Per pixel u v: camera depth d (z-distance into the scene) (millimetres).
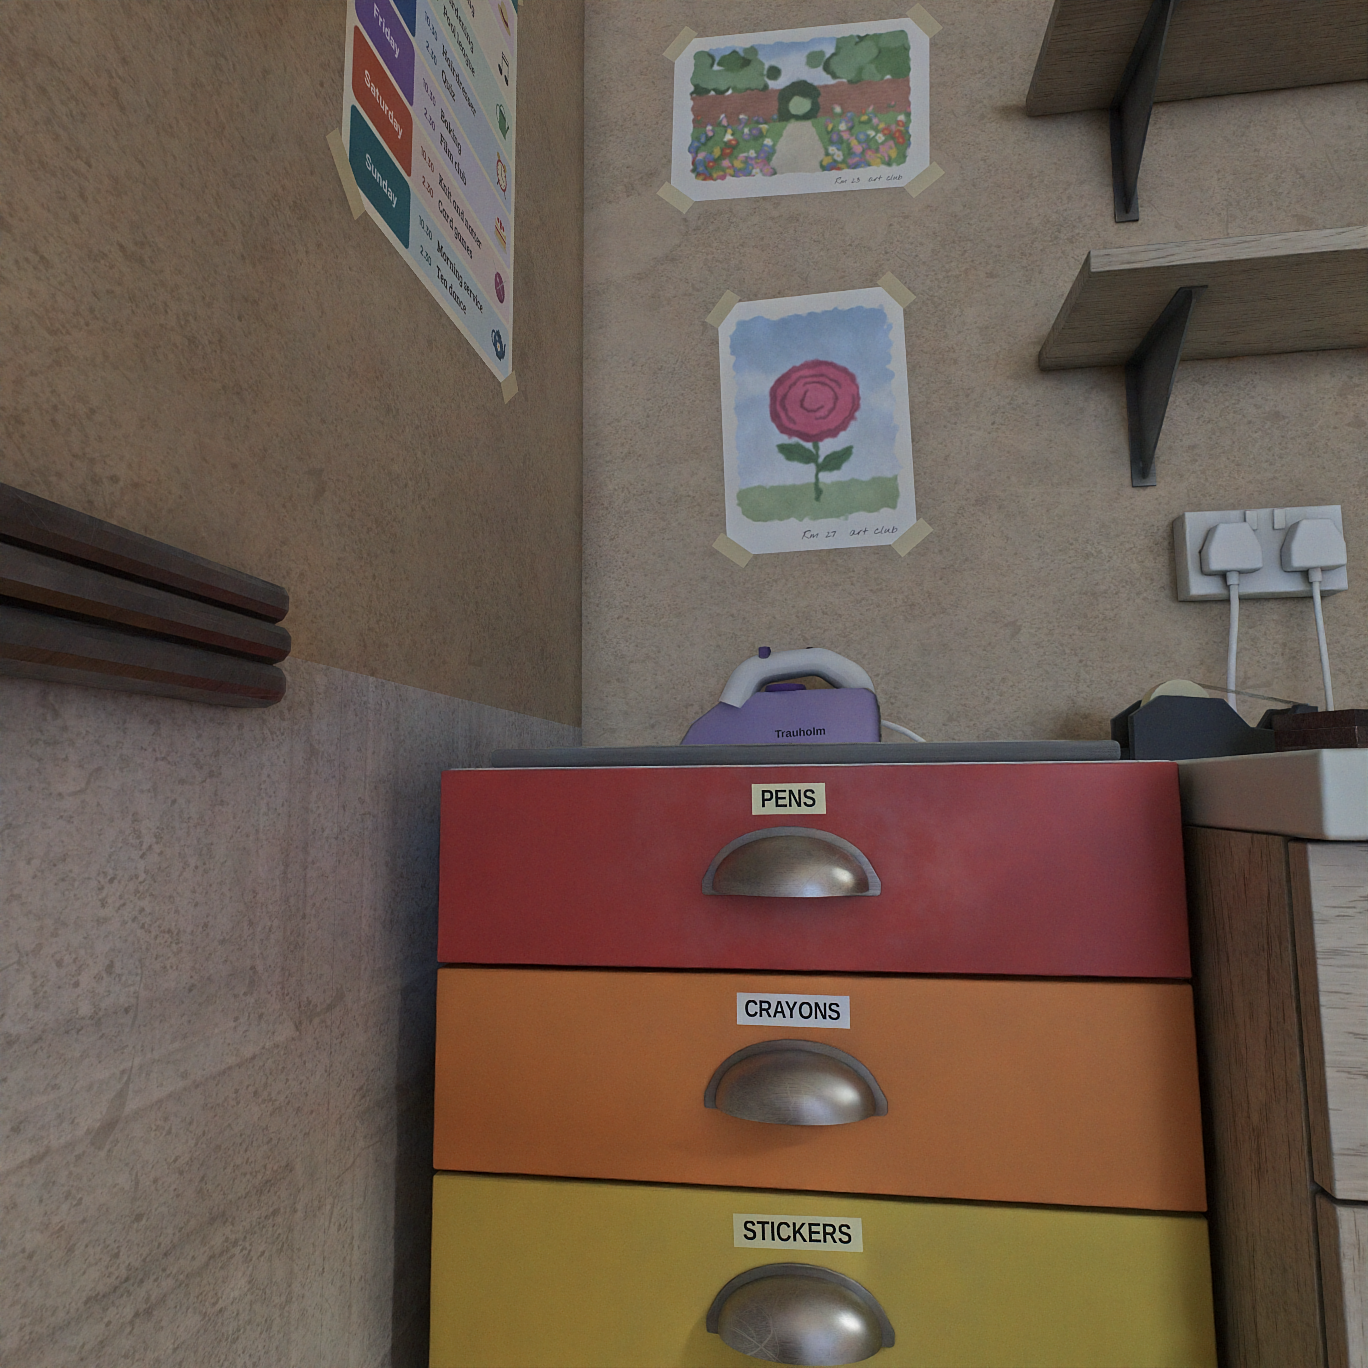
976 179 1049
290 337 485
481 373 762
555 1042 554
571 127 1070
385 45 601
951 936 526
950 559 1008
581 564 1068
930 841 533
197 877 403
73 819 338
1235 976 469
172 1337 381
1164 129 1023
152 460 382
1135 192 1017
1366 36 937
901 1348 507
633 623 1055
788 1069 515
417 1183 609
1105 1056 508
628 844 560
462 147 731
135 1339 361
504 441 814
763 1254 523
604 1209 539
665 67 1123
